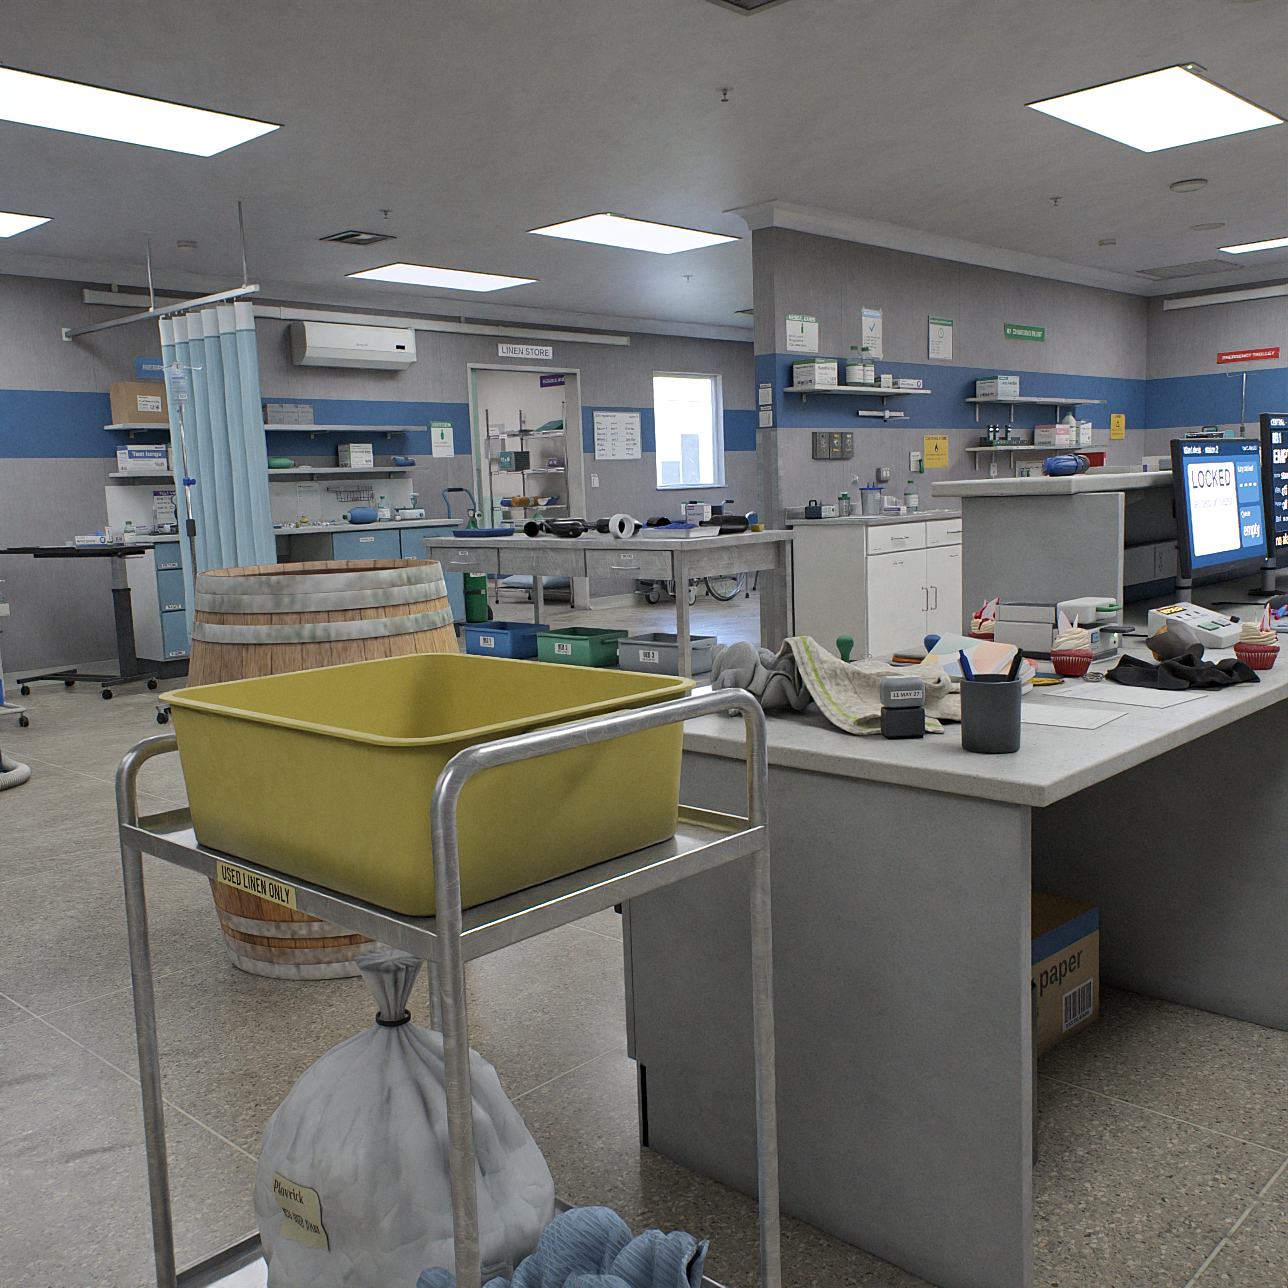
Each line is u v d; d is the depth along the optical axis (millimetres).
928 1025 1719
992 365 8773
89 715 6705
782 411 7091
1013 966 1618
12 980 3022
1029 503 2733
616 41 4276
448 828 1027
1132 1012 2610
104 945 3230
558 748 1112
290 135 5255
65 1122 2324
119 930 3337
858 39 4355
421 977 2928
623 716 1174
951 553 7468
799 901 1848
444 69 4497
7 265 7599
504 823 1172
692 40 4295
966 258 8396
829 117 5274
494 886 1174
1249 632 2312
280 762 1243
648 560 5361
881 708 1845
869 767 1710
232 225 6949
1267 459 3253
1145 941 2675
